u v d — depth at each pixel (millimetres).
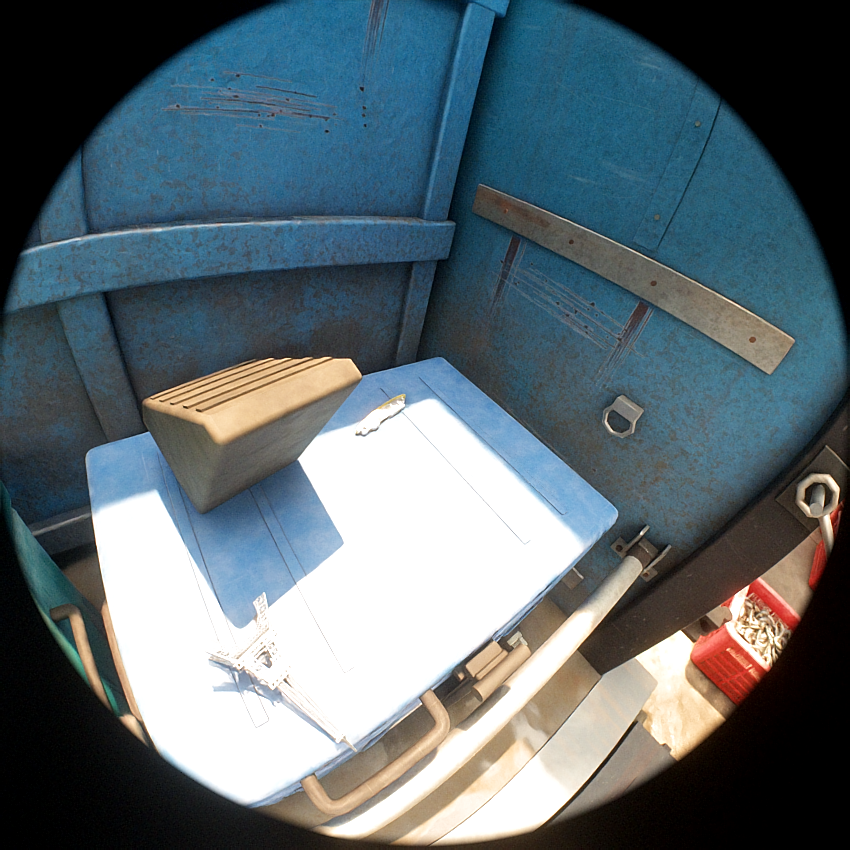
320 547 382
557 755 564
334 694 285
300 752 248
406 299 758
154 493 383
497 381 751
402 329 799
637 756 567
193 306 523
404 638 331
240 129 420
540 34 475
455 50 495
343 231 570
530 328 656
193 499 354
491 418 603
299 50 397
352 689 291
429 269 736
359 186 564
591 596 486
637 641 597
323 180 525
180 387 351
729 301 408
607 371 566
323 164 510
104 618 379
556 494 506
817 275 325
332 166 520
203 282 511
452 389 642
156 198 411
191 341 552
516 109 551
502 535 438
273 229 504
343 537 396
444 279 792
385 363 854
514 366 707
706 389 460
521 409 722
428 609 356
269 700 271
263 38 364
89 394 482
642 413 539
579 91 468
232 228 470
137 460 408
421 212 654
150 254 426
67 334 419
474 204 668
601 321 552
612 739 591
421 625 343
